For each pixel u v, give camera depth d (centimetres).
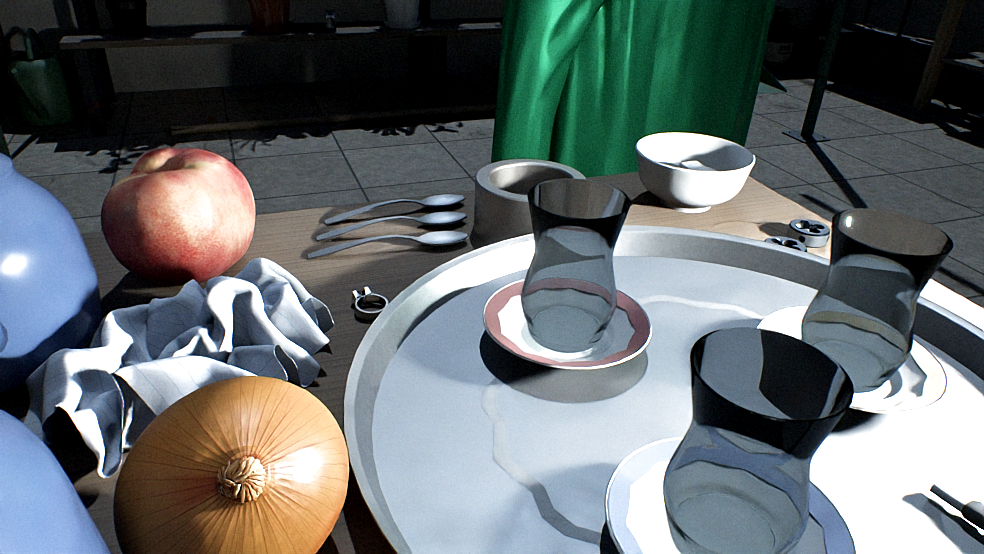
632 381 38.2
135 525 23.0
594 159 111.1
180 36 230.5
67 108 242.6
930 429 35.7
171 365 31.7
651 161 56.2
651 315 44.1
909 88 327.9
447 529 29.2
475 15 311.9
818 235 53.2
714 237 50.3
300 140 236.9
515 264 48.4
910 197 212.2
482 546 28.5
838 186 217.9
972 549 29.3
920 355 38.7
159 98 272.6
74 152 220.0
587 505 30.6
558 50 98.4
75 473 31.7
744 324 43.6
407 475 31.7
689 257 50.7
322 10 289.1
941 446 34.6
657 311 44.5
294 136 240.1
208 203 42.1
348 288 46.4
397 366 38.7
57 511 18.4
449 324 42.4
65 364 31.6
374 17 297.5
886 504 31.3
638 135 110.9
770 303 45.8
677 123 112.3
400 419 34.9
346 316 43.5
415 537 28.8
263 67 291.7
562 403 36.4
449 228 54.7
